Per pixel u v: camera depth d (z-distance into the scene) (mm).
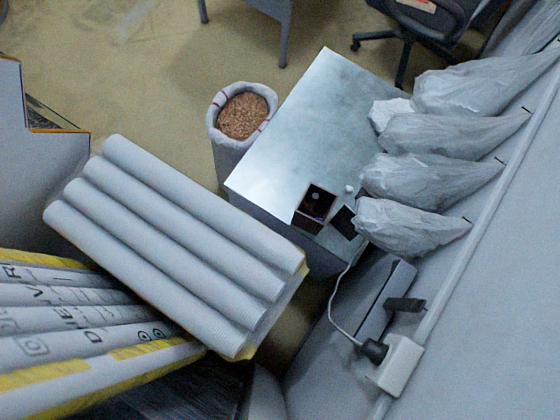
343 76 1350
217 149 1566
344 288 1703
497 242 610
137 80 2197
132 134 2123
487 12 1550
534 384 360
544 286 434
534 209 561
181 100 2173
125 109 2155
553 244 466
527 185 630
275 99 1481
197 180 2070
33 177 855
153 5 2309
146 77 2202
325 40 2275
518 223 582
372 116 1283
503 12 2232
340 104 1326
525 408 352
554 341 369
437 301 657
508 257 550
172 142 2116
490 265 586
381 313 837
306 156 1282
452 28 1764
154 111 2155
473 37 2299
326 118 1313
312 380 1208
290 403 1296
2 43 2240
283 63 2176
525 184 639
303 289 1952
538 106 758
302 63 2237
